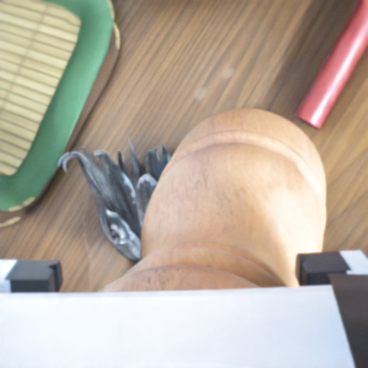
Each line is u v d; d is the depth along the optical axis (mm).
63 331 101
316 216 226
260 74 424
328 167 402
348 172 398
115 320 105
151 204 228
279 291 115
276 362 91
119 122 445
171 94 438
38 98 455
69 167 450
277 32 426
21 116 456
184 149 249
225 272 153
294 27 423
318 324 101
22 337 99
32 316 107
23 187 446
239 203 205
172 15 448
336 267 154
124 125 444
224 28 436
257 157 226
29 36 466
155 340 98
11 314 107
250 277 166
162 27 449
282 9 427
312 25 420
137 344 97
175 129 433
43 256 444
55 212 447
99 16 452
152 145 436
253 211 204
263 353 93
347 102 405
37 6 469
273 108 418
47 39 462
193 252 169
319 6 421
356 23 391
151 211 223
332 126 406
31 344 97
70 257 438
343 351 93
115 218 350
